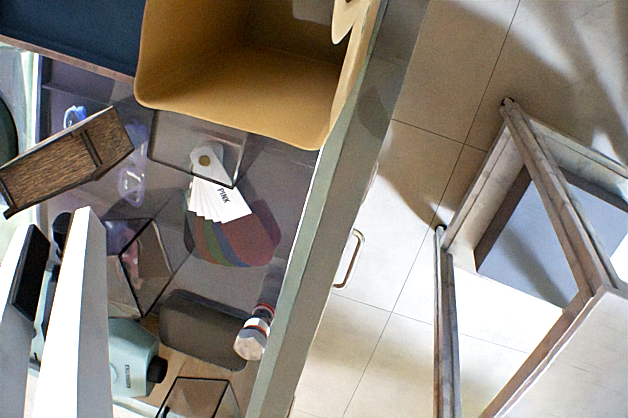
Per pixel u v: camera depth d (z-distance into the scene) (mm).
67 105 724
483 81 1274
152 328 868
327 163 488
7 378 128
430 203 1462
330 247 531
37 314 560
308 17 418
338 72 416
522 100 1277
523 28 1190
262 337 520
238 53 402
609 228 1136
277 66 388
